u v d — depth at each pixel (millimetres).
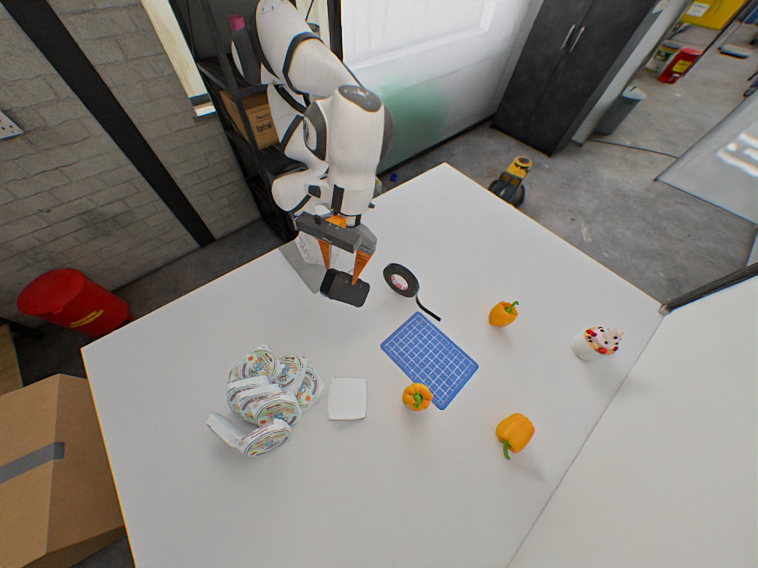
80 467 944
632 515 508
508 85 3011
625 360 929
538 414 819
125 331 898
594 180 2924
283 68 500
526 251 1187
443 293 1044
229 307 966
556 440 782
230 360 863
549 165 3042
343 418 762
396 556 632
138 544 622
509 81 2983
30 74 1081
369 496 690
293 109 707
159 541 626
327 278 611
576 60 2492
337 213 486
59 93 1162
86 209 1491
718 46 5985
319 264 1069
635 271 2235
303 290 1020
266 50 510
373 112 362
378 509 677
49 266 1550
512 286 1078
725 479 441
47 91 1137
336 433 765
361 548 636
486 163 3003
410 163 2931
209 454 723
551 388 864
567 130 2839
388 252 1145
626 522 506
